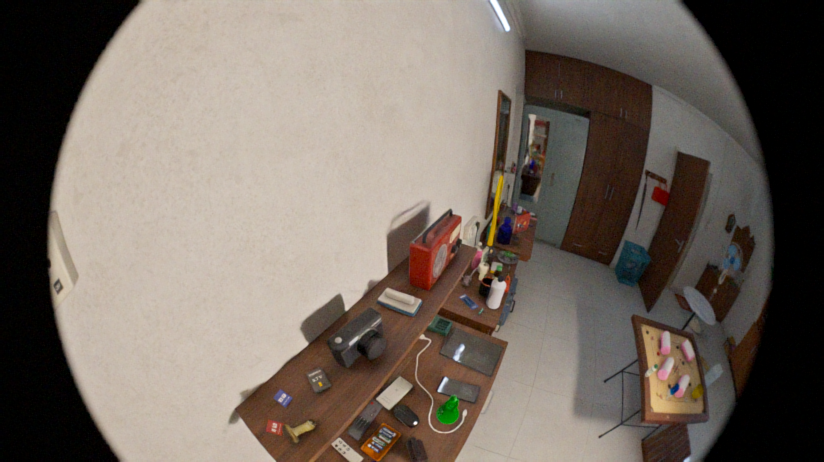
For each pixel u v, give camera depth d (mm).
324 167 340
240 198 232
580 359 1474
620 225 2286
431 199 725
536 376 1428
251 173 235
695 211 1004
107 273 75
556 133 2353
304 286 371
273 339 327
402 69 407
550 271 2587
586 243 2707
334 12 216
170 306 161
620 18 489
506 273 1313
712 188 987
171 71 86
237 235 241
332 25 229
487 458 934
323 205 363
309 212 341
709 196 1068
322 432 258
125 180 86
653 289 1723
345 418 286
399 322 473
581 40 1166
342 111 328
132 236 107
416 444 451
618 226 2311
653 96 1227
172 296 164
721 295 916
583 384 1260
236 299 255
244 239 252
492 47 875
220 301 231
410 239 676
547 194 2797
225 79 152
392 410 666
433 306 515
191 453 135
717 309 984
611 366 1316
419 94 493
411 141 531
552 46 1606
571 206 2660
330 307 446
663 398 470
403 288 567
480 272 1238
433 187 713
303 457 212
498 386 1404
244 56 155
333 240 407
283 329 345
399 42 363
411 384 749
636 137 1672
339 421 279
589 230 2611
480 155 1095
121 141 66
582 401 1133
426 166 634
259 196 256
